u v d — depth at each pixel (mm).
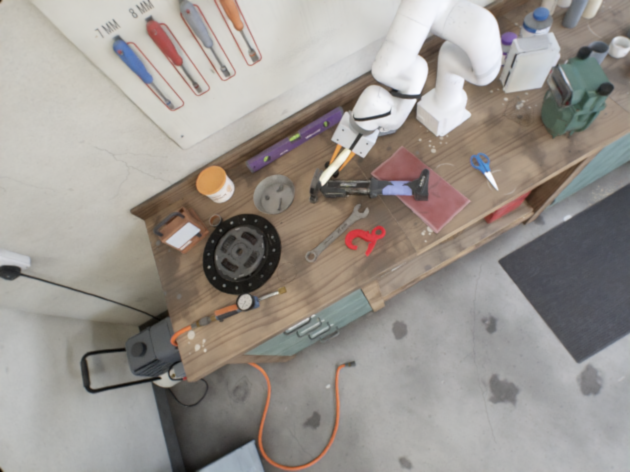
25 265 1091
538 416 1465
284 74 973
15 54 655
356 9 905
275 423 1697
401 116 759
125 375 1677
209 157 1147
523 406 1492
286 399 1728
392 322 1754
